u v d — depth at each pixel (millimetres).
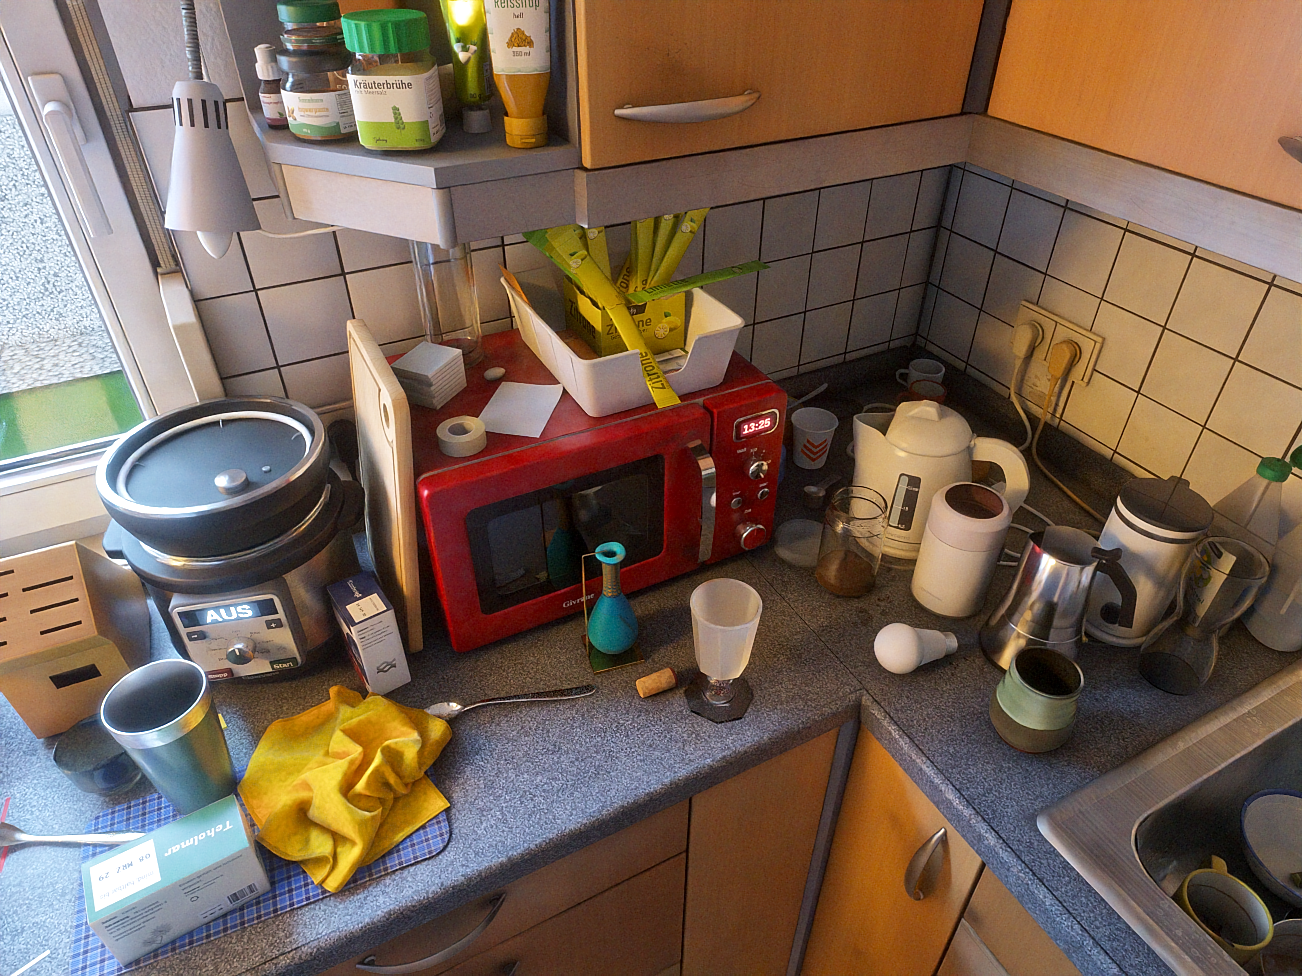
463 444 905
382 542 1046
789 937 1357
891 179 1360
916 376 1488
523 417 978
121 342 1017
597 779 899
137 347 1025
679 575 1151
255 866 771
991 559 1027
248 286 994
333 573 975
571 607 1063
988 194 1356
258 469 920
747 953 1309
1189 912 850
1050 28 845
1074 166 868
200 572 880
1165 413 1192
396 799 873
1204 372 1126
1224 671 1020
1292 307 1011
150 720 842
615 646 999
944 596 1064
